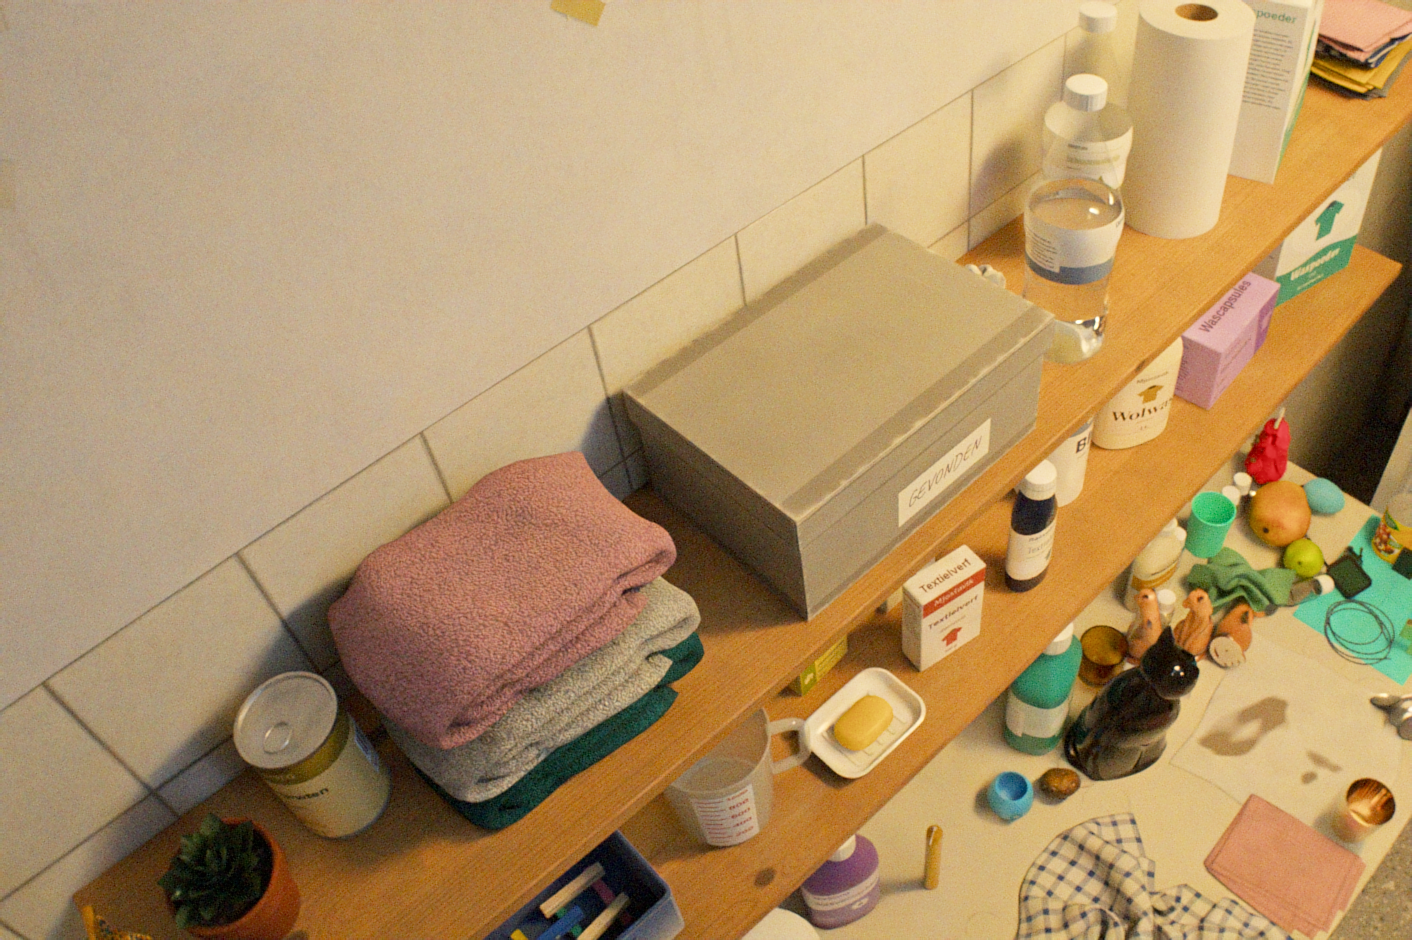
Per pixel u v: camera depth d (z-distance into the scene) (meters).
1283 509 1.823
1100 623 1.815
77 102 0.519
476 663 0.675
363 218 0.668
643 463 0.969
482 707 0.686
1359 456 3.123
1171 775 1.611
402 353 0.738
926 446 0.839
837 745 1.167
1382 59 1.279
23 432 0.580
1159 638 1.519
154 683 0.723
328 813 0.743
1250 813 1.533
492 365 0.798
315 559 0.771
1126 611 1.824
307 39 0.588
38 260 0.543
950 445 0.876
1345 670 1.689
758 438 0.823
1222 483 1.987
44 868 0.726
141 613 0.690
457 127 0.682
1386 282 1.585
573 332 0.837
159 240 0.585
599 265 0.821
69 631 0.658
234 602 0.739
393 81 0.637
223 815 0.792
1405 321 2.970
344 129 0.631
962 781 1.651
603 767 0.792
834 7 0.852
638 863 1.032
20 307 0.548
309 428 0.716
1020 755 1.668
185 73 0.551
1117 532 1.327
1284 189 1.180
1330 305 1.562
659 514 0.955
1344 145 1.229
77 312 0.571
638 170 0.801
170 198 0.578
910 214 1.058
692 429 0.837
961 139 1.055
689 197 0.849
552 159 0.744
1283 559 1.818
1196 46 0.983
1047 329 0.884
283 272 0.649
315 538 0.762
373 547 0.804
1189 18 1.039
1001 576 1.303
